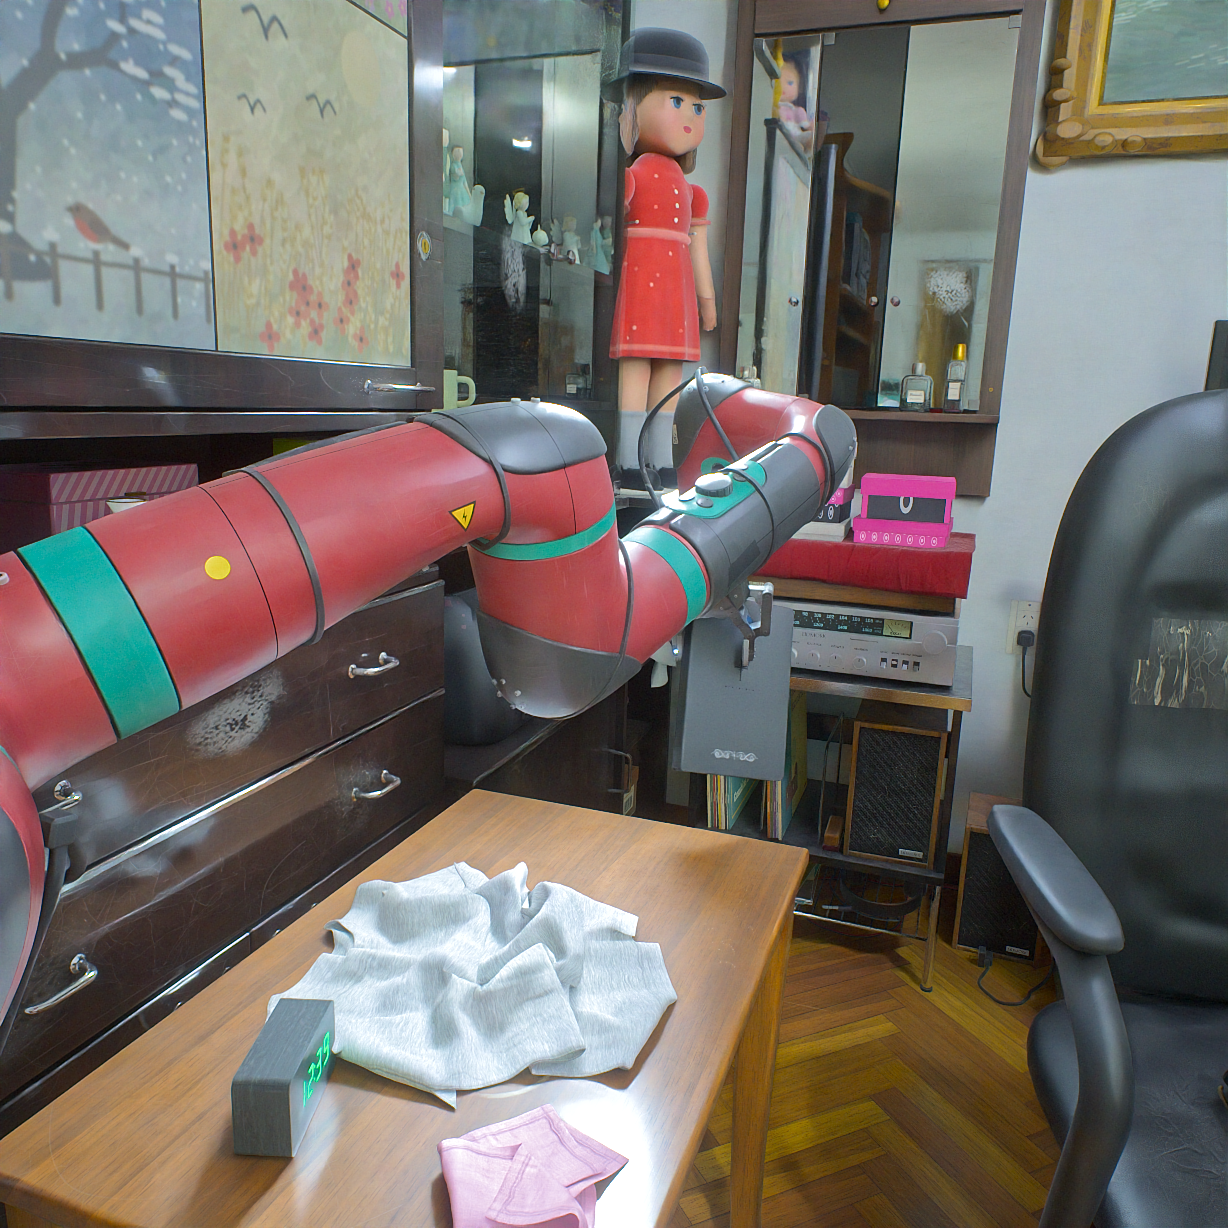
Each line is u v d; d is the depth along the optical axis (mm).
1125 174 1918
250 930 1034
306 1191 643
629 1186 656
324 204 1031
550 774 1725
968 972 1927
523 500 584
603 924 941
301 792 1087
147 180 815
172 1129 693
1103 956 767
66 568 459
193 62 848
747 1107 1191
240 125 907
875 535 1889
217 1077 746
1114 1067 708
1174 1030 970
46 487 959
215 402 904
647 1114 723
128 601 462
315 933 949
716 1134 1477
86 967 811
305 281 1015
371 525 527
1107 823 978
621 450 2109
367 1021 789
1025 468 2077
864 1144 1467
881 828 1855
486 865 1099
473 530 571
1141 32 1854
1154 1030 969
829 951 1985
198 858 945
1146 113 1864
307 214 1007
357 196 1082
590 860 1119
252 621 497
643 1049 796
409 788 1308
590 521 628
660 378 2129
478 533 578
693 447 1027
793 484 865
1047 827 921
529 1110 723
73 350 758
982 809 2037
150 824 882
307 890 1119
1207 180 1875
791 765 2030
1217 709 963
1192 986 1010
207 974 973
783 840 1941
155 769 881
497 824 1205
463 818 1219
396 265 1166
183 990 944
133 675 465
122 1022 877
